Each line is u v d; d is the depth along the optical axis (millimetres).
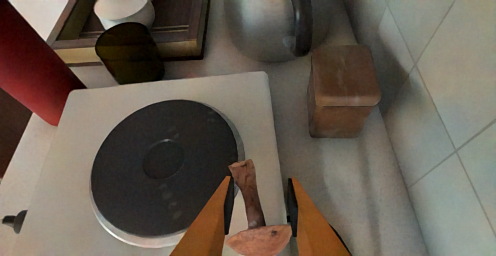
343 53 314
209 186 263
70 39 491
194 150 285
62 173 299
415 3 276
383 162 336
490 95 193
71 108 346
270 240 140
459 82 222
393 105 335
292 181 156
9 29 296
